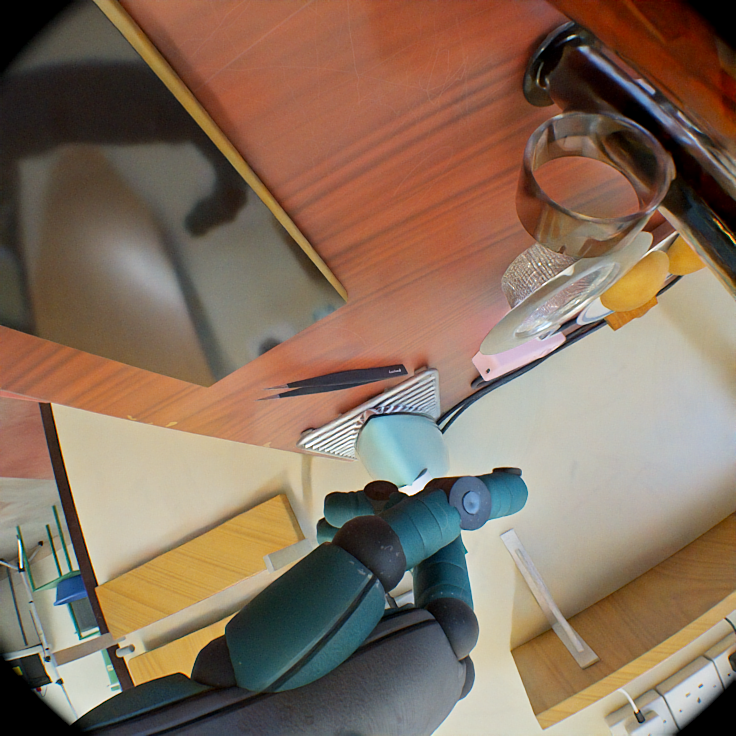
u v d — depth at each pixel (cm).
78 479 73.5
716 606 37.5
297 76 8.6
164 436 73.1
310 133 10.2
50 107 5.9
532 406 64.8
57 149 6.5
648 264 32.7
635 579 55.0
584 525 58.8
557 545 58.7
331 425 33.3
